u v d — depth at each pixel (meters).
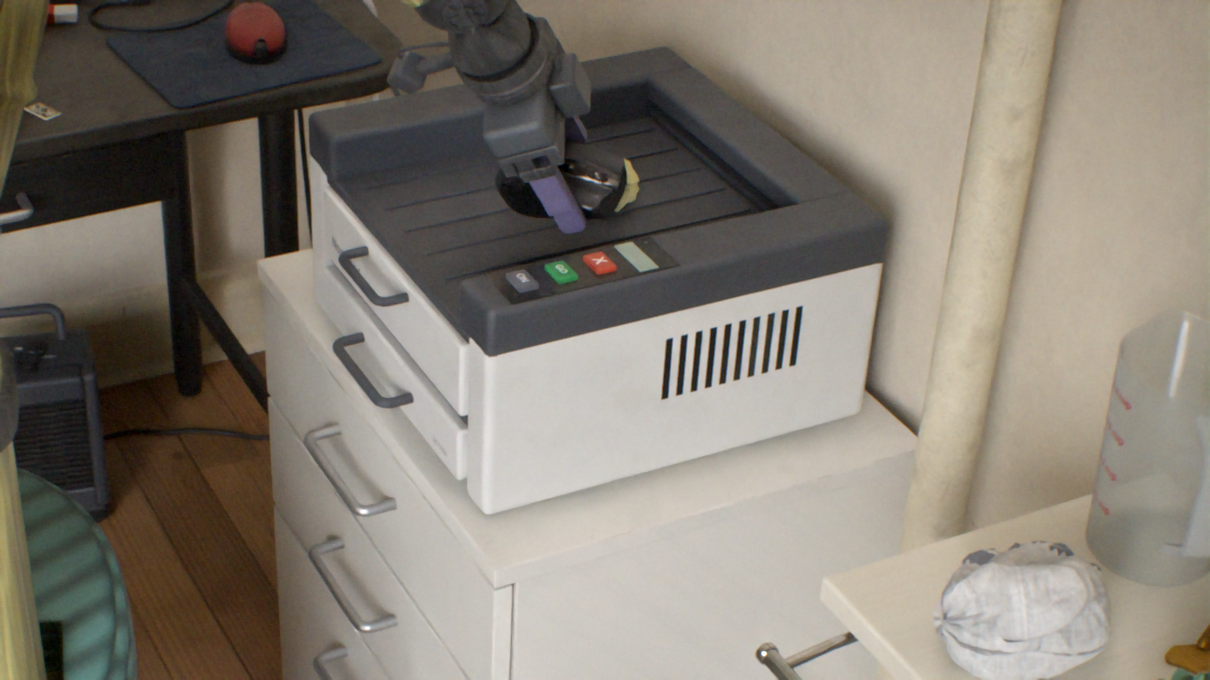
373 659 1.898
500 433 1.553
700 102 1.769
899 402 1.764
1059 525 1.412
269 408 2.005
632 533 1.596
